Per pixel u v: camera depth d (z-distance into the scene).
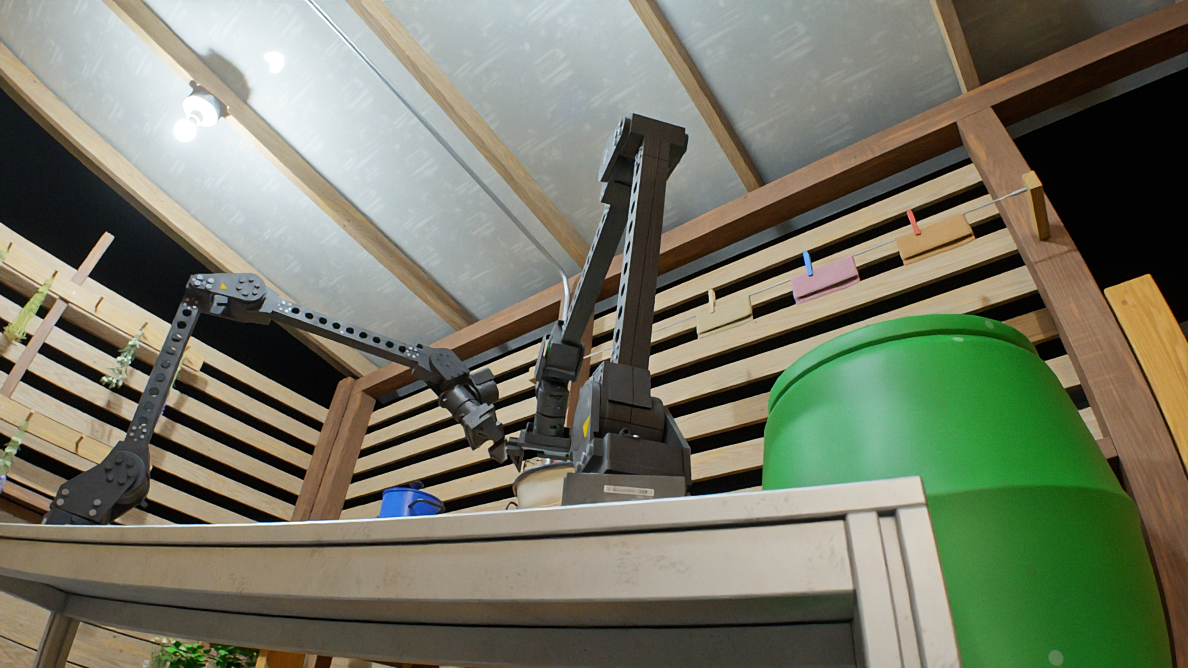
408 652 0.610
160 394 0.927
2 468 1.576
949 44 1.399
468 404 1.195
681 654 0.514
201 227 2.399
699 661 0.505
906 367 0.709
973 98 1.424
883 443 0.661
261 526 0.433
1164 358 0.886
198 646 1.482
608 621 0.536
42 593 0.834
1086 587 0.500
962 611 0.520
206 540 0.446
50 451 1.819
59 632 0.842
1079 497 0.553
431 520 0.379
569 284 2.127
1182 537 0.748
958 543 0.555
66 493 0.767
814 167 1.661
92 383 1.999
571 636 0.559
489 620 0.578
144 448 0.876
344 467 2.552
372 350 1.188
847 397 0.733
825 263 1.576
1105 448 0.890
